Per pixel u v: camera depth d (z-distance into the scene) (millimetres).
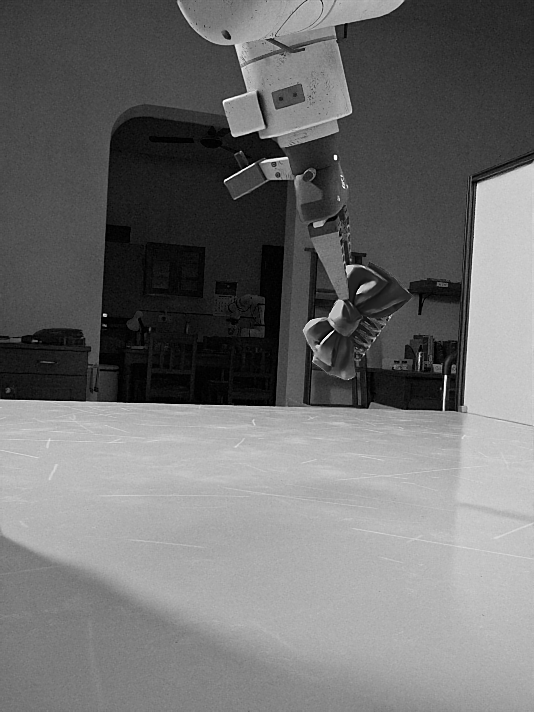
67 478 724
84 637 346
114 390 5847
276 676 316
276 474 811
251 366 5541
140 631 357
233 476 784
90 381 3713
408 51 4438
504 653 354
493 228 1758
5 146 3770
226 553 497
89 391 3936
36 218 3826
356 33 4332
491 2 4171
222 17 467
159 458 875
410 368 4213
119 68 3929
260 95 628
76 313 3902
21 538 506
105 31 3901
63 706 281
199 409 1528
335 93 624
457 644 362
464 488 788
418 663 338
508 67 4651
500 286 1718
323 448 1040
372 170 4391
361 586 443
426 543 552
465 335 1846
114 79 3923
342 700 298
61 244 3868
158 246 7808
